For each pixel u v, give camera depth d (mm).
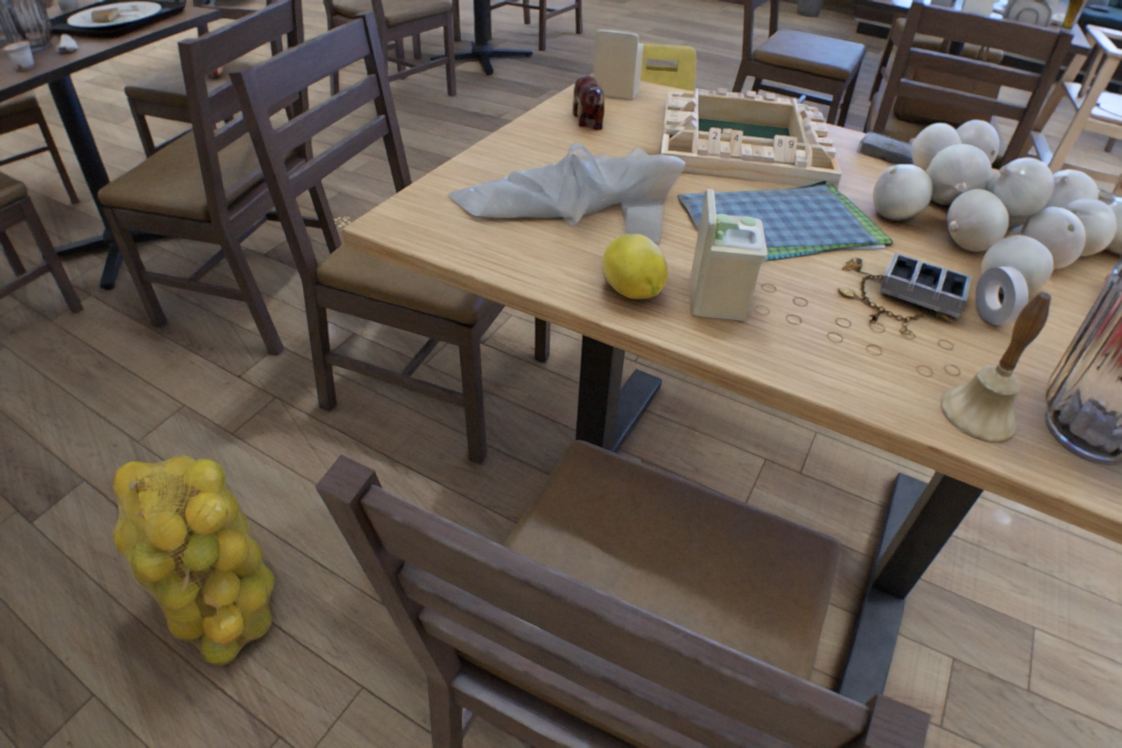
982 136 1081
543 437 1685
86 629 1281
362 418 1726
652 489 993
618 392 1484
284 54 1247
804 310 832
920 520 1180
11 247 2123
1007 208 910
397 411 1745
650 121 1257
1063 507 622
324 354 1602
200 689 1206
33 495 1522
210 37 1372
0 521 1464
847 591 1371
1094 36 2146
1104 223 889
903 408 708
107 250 2318
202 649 1212
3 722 1132
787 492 1563
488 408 1756
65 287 1978
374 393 1793
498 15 4500
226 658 1214
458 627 649
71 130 1998
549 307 838
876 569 1365
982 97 1778
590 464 1027
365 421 1719
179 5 1952
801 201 1015
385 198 2566
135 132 3103
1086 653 1247
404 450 1650
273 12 1543
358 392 1795
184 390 1794
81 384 1808
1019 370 755
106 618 1302
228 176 1723
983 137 1080
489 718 839
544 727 791
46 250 1884
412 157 2829
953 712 1177
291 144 1314
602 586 877
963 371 752
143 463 1116
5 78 1549
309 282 1444
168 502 1049
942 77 1930
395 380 1555
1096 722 1144
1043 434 680
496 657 629
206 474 1099
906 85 1843
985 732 1146
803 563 900
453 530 471
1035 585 1367
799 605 854
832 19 4685
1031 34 1606
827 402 714
